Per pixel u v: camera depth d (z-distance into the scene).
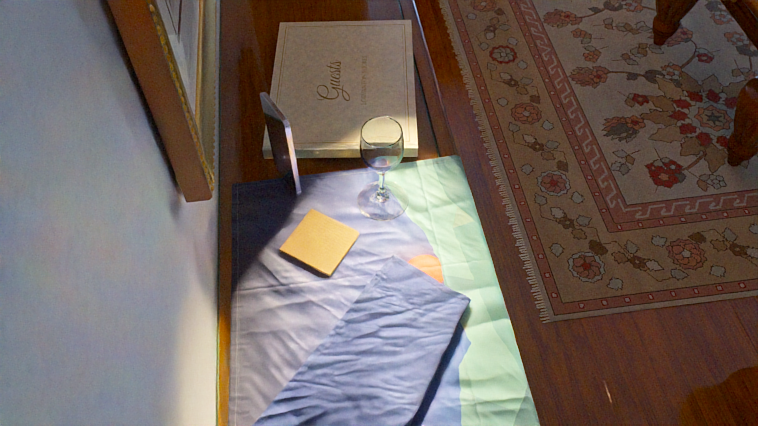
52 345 0.395
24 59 0.404
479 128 2.138
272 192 1.039
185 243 0.777
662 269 1.790
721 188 1.947
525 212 1.922
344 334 0.884
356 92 1.140
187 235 0.793
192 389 0.728
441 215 0.999
